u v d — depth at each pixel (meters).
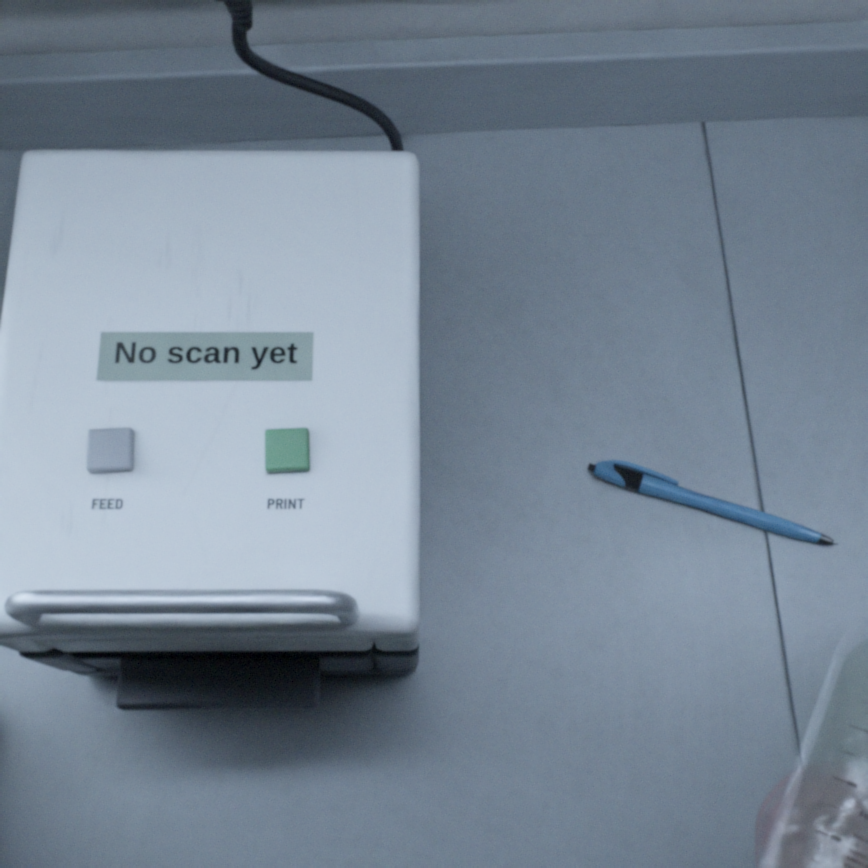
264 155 0.499
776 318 0.652
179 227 0.487
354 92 0.640
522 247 0.664
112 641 0.455
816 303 0.655
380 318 0.475
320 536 0.446
